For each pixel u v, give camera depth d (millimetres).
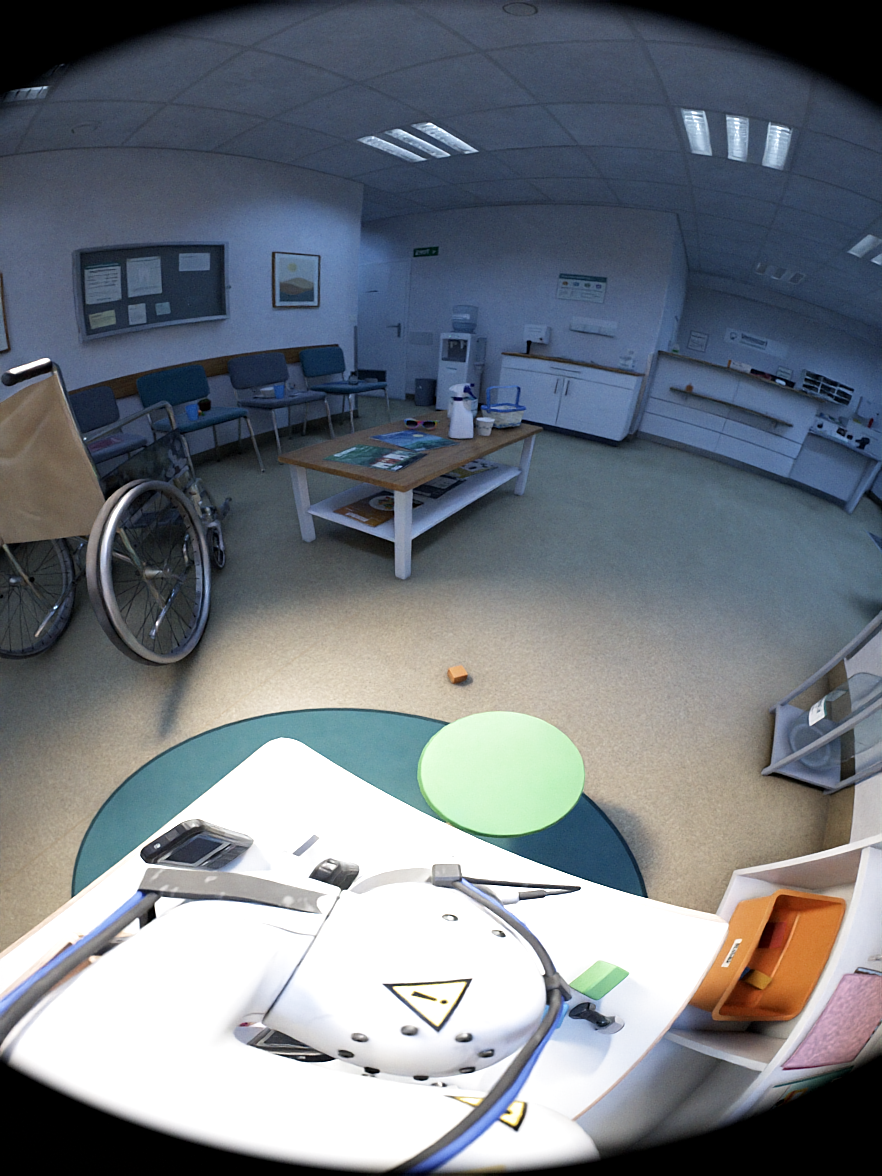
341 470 1197
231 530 1672
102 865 484
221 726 874
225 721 894
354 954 63
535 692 1036
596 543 1710
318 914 77
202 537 1177
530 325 2921
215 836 219
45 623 933
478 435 1597
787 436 2673
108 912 174
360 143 1003
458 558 1555
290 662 1081
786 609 1368
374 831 311
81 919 153
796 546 1880
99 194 633
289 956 57
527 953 76
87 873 451
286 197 1444
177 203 1014
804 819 613
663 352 2777
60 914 147
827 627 1269
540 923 227
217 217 1274
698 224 1658
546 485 2232
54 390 512
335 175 1483
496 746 607
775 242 1418
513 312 3004
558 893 146
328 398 3052
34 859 424
